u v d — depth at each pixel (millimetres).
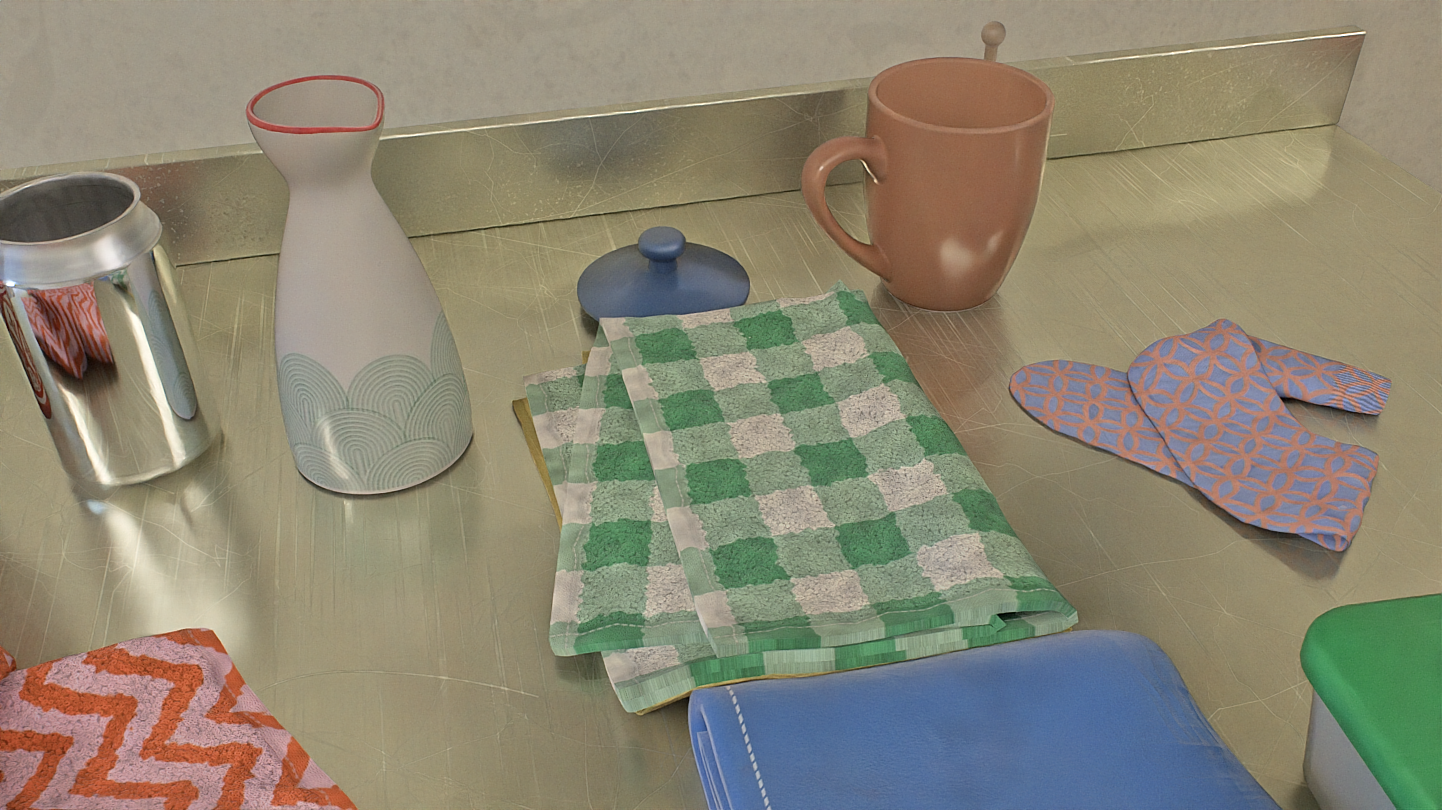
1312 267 653
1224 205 707
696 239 681
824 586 444
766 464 498
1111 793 375
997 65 607
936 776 380
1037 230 686
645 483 496
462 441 531
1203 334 571
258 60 622
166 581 477
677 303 603
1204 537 492
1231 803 371
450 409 517
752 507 478
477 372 584
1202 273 649
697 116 683
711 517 474
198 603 468
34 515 508
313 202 460
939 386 573
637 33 660
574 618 445
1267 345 579
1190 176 736
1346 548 477
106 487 521
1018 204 579
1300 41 747
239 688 429
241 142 644
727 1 661
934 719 396
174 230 650
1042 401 559
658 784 403
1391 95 801
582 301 615
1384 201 709
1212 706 426
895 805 372
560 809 396
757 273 653
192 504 512
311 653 448
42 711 407
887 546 459
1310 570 477
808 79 699
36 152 623
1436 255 662
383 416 495
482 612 463
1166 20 731
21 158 623
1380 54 781
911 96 620
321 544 493
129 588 475
